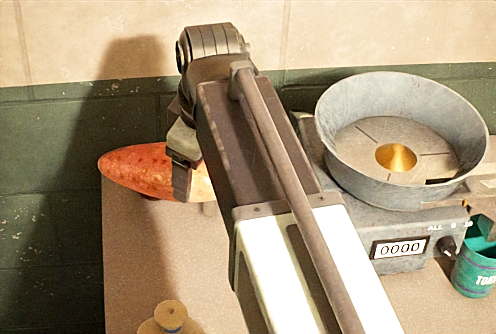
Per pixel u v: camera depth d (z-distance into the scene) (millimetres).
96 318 1572
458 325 1056
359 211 950
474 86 1301
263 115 652
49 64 1127
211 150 711
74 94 1174
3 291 1467
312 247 546
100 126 1226
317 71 1224
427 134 1053
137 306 1054
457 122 1023
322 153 1029
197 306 1061
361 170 990
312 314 533
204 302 1067
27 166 1257
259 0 1115
